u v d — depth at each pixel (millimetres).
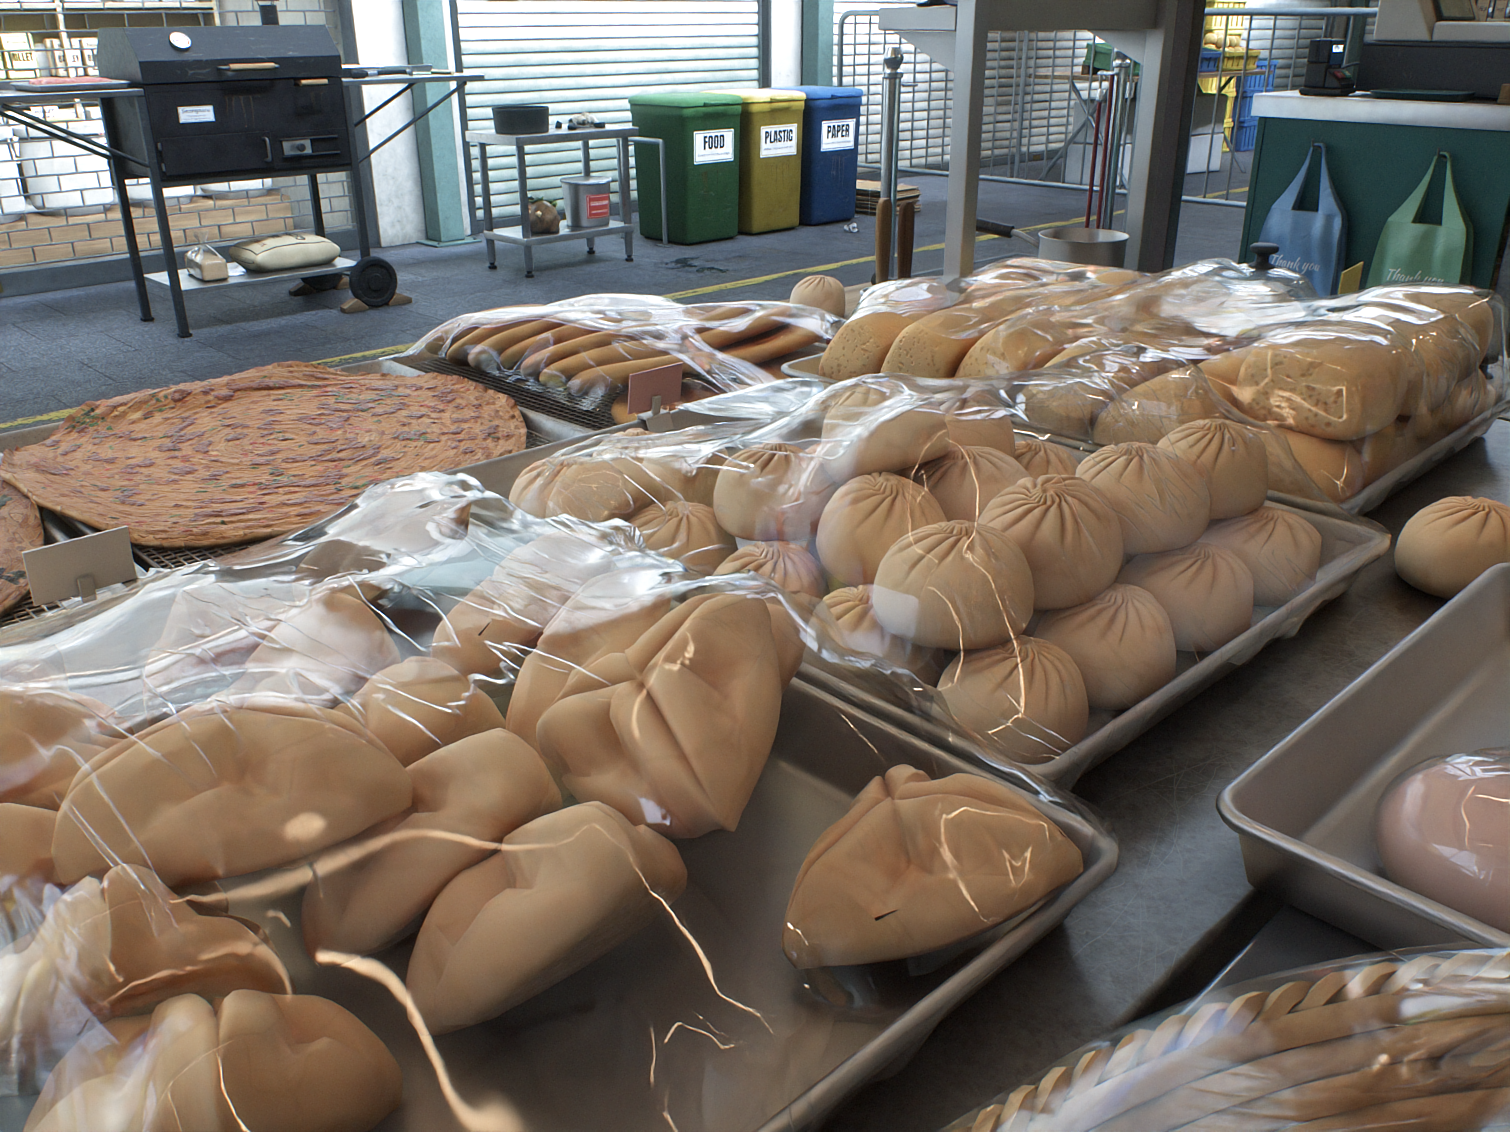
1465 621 703
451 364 1559
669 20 7100
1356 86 2648
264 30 4430
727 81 7540
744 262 5801
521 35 6486
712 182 6185
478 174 6555
